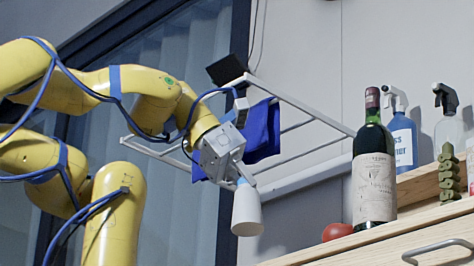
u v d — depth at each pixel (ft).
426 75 6.982
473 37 6.766
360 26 7.757
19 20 13.669
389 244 4.395
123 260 4.841
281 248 7.464
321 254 4.674
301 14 8.420
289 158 7.165
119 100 5.236
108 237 4.854
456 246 4.098
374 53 7.505
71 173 4.917
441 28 7.044
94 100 5.234
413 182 6.155
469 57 6.724
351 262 4.534
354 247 4.564
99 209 4.932
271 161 7.962
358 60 7.619
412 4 7.383
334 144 7.451
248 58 8.435
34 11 13.341
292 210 7.534
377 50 7.491
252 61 8.716
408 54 7.209
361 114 7.356
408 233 4.335
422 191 6.291
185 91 5.676
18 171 4.848
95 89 5.233
